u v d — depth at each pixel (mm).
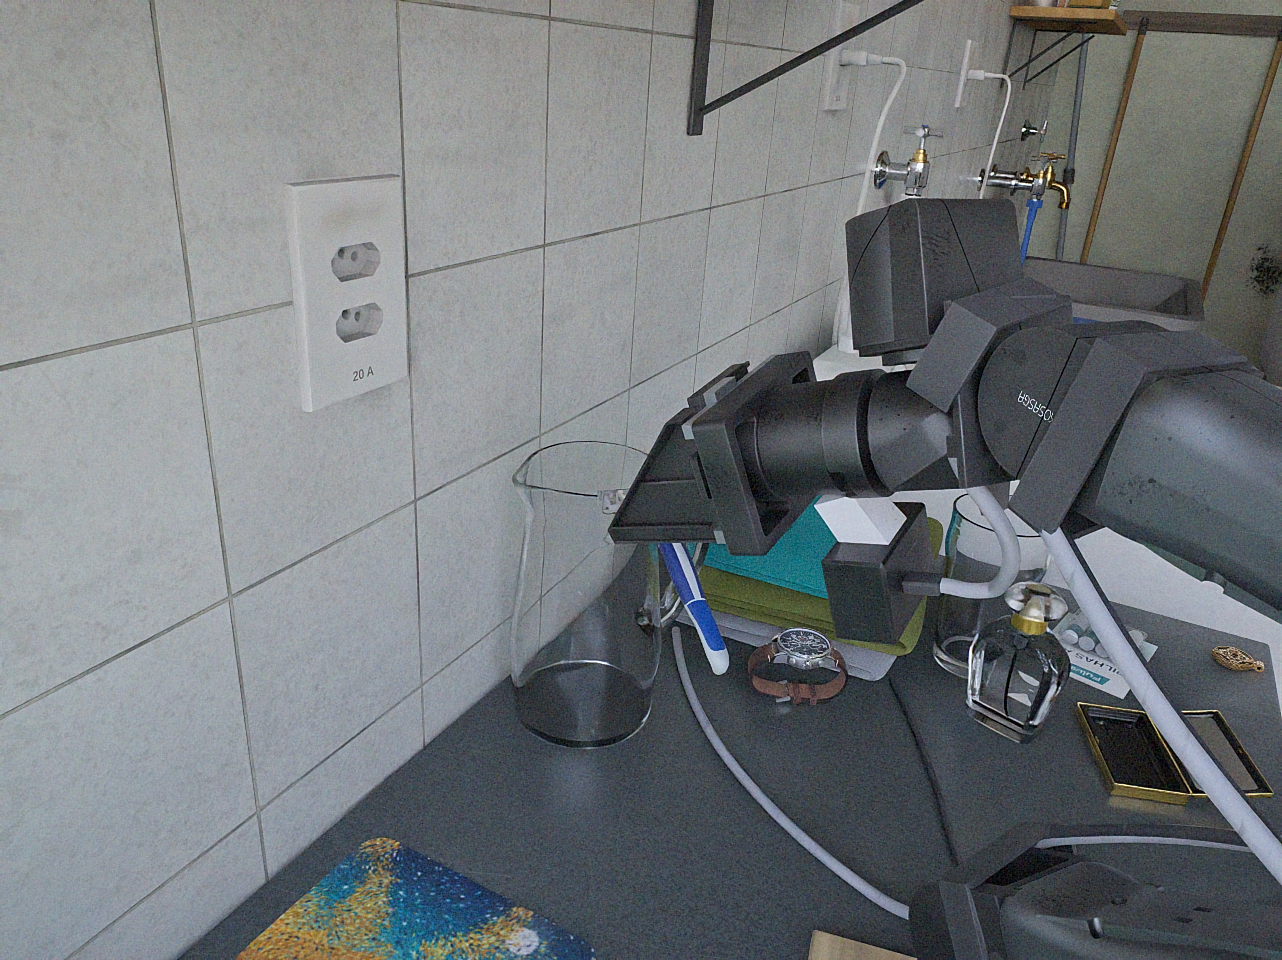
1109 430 318
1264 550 274
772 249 1124
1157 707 298
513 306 674
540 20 620
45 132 364
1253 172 3036
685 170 865
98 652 442
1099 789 709
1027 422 353
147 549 452
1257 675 866
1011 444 361
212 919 554
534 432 742
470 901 576
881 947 567
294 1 449
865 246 409
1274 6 2875
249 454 493
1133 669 307
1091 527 350
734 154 955
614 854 619
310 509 543
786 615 833
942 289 387
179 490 459
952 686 818
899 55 1407
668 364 938
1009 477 384
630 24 719
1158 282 2625
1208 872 640
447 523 667
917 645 874
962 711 786
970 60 1834
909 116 1551
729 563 858
